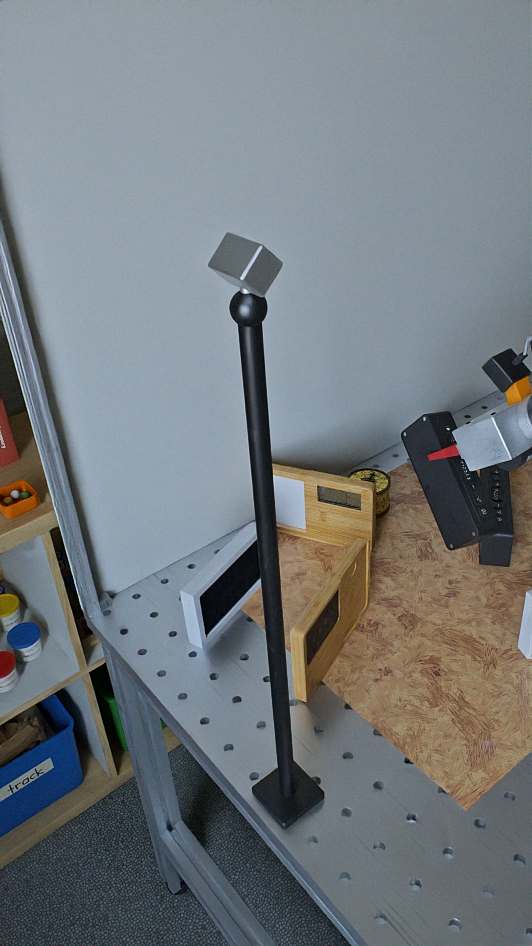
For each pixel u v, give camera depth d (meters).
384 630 1.098
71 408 1.010
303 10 0.982
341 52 1.043
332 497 1.207
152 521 1.180
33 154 0.850
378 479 1.307
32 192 0.866
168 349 1.067
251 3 0.935
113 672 1.222
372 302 1.282
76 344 0.977
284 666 0.770
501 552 1.166
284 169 1.063
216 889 1.355
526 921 0.775
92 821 1.707
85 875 1.611
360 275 1.238
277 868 1.596
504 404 1.022
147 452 1.119
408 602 1.140
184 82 0.923
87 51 0.841
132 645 1.106
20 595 1.717
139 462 1.117
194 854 1.401
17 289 0.880
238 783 0.917
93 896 1.575
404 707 0.989
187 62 0.916
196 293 1.057
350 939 0.834
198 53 0.919
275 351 1.192
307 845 0.850
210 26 0.915
